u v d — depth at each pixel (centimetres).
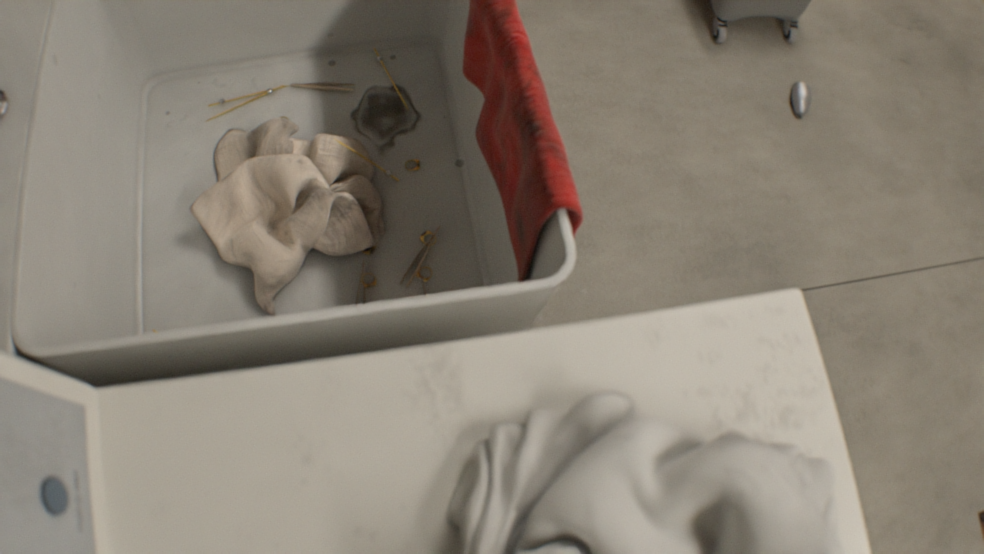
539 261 75.5
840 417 155.7
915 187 182.4
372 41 110.3
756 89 187.6
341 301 95.6
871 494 149.6
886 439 154.7
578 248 164.5
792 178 178.1
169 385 54.1
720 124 181.6
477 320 71.1
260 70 107.7
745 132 181.6
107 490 50.5
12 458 41.3
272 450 53.3
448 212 101.8
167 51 101.5
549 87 180.1
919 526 147.5
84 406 50.5
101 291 80.8
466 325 72.0
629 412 54.8
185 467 52.0
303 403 54.9
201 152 101.6
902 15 208.8
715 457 48.7
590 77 182.6
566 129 175.9
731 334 60.4
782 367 59.8
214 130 103.1
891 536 146.2
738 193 174.4
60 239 70.8
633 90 182.5
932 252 175.2
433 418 55.5
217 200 93.6
